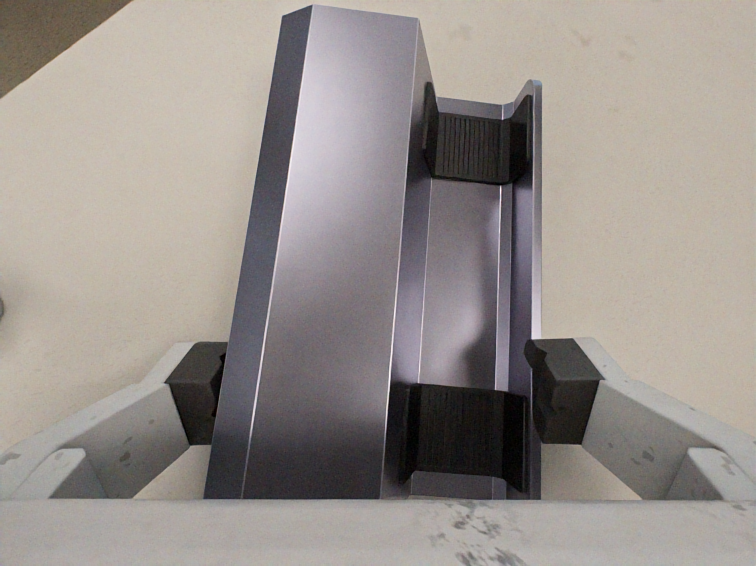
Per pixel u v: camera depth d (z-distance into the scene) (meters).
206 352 0.086
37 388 0.099
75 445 0.064
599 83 0.128
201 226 0.110
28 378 0.099
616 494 0.103
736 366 0.112
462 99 0.124
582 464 0.104
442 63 0.126
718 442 0.059
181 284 0.106
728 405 0.110
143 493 0.096
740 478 0.053
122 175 0.111
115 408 0.070
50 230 0.107
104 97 0.115
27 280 0.104
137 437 0.073
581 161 0.122
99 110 0.115
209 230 0.110
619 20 0.134
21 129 0.112
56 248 0.106
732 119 0.129
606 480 0.104
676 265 0.117
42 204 0.108
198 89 0.118
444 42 0.127
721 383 0.111
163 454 0.079
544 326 0.111
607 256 0.116
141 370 0.101
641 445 0.069
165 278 0.106
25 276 0.104
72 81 0.116
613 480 0.104
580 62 0.129
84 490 0.060
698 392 0.110
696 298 0.116
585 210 0.119
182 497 0.096
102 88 0.116
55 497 0.055
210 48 0.121
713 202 0.122
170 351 0.087
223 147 0.115
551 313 0.112
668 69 0.131
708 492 0.053
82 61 0.117
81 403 0.099
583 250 0.116
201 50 0.121
